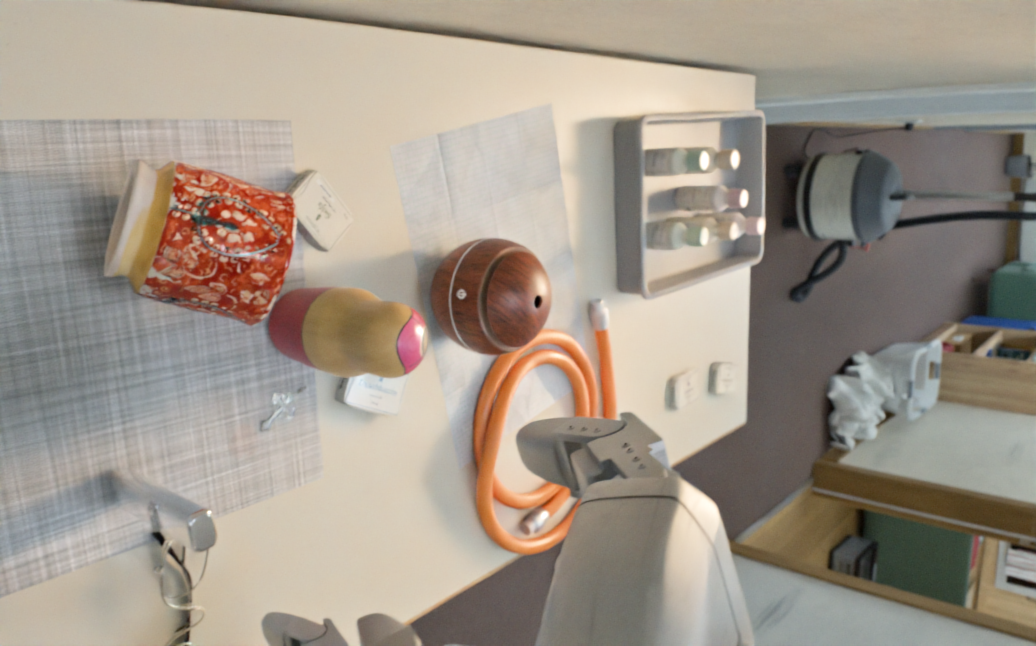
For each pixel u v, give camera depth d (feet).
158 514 1.480
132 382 1.644
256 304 1.537
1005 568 22.539
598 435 0.892
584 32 2.431
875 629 8.311
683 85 3.165
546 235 2.620
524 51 2.443
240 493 1.864
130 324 1.628
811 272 11.640
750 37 2.655
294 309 1.792
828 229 10.355
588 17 2.174
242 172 1.779
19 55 1.419
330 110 1.941
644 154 2.773
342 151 1.980
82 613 1.616
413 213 2.174
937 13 2.234
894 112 8.463
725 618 0.683
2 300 1.440
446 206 2.265
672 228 2.862
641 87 2.944
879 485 12.102
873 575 14.249
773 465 11.497
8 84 1.411
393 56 2.068
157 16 1.602
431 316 2.267
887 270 14.505
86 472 1.591
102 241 1.567
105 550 1.635
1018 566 22.067
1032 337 16.971
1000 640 7.990
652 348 3.216
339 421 2.064
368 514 2.175
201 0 1.763
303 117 1.887
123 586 1.678
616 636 0.590
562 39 2.558
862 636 8.201
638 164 2.772
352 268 2.041
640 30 2.430
